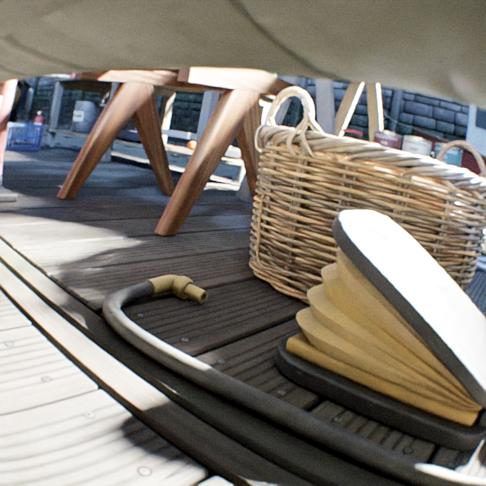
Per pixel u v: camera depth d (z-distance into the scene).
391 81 0.165
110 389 0.400
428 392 0.385
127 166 2.447
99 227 0.991
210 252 0.964
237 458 0.333
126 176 1.988
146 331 0.536
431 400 0.387
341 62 0.156
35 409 0.332
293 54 0.163
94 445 0.311
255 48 0.164
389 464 0.317
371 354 0.428
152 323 0.562
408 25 0.103
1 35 0.216
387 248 0.463
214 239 1.084
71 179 1.232
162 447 0.330
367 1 0.101
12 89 1.064
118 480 0.277
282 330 0.616
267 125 0.816
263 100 2.258
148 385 0.419
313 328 0.470
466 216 0.670
